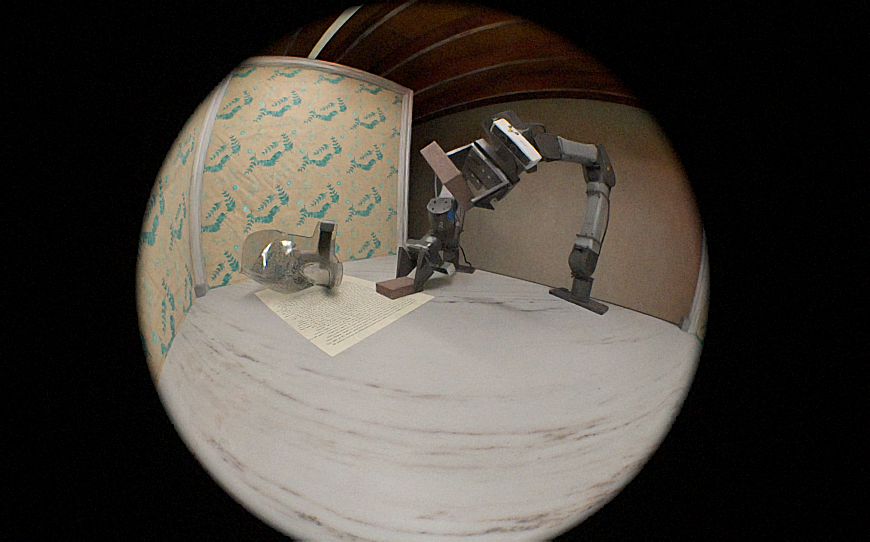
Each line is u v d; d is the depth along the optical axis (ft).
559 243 4.571
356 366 0.820
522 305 1.515
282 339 0.935
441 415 0.596
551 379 0.718
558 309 1.432
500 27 1.551
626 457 0.240
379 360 0.874
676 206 1.845
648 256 2.832
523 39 1.745
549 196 4.451
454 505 0.288
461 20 1.497
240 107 1.079
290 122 1.676
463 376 0.788
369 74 1.960
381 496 0.310
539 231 4.889
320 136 2.042
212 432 0.292
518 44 1.953
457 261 2.521
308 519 0.188
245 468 0.249
